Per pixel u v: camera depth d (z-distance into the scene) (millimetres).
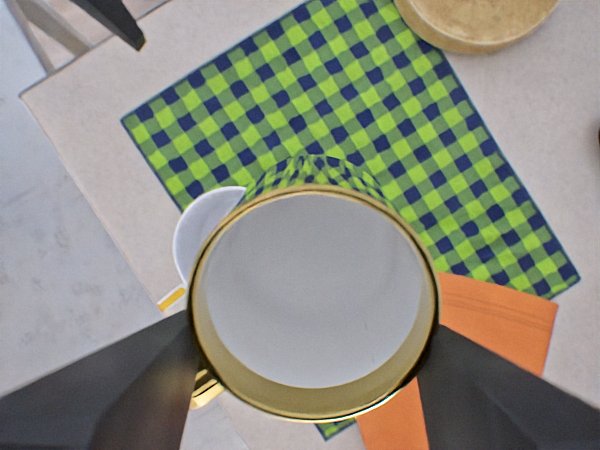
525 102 383
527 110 384
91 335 440
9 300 437
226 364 158
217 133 379
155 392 115
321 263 228
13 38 427
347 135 380
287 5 377
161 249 383
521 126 384
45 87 376
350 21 377
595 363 393
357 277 228
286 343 197
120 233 382
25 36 431
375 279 221
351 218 221
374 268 224
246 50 377
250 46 376
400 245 191
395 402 378
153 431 114
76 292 438
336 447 392
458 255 386
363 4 377
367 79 379
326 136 380
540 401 97
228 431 445
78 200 434
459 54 381
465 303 386
